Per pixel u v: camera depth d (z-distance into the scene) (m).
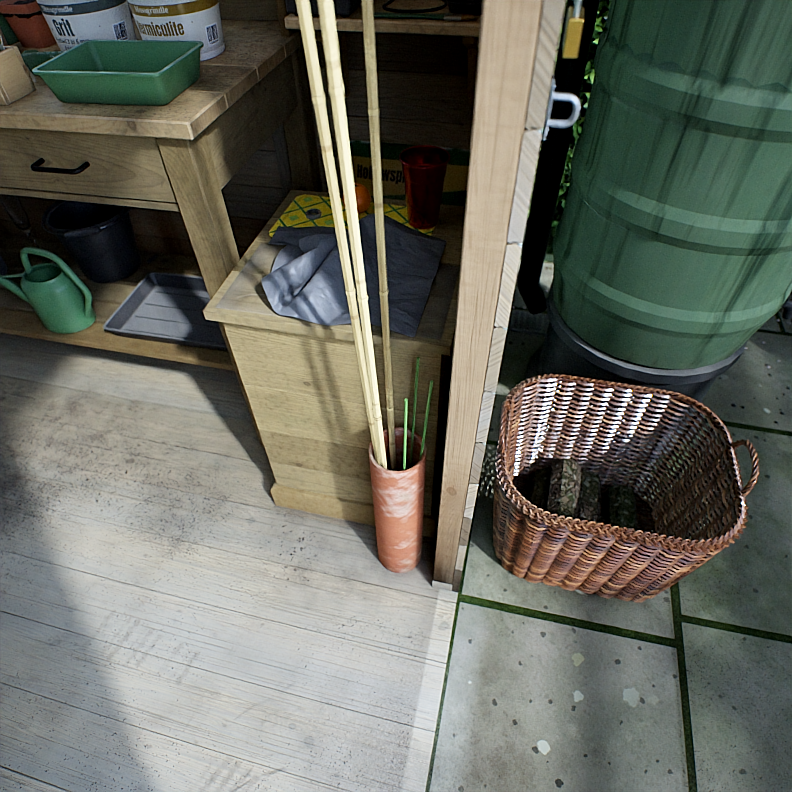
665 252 0.981
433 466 1.098
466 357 0.666
